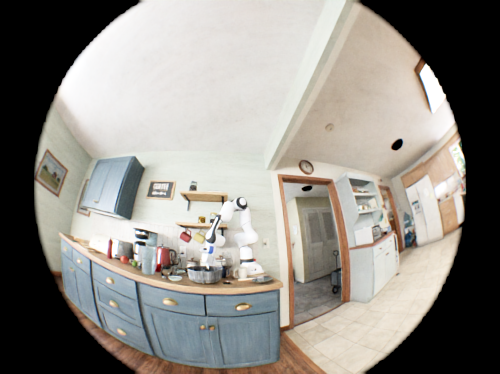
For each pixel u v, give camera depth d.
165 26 0.266
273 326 0.525
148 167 1.461
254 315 0.558
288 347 0.551
